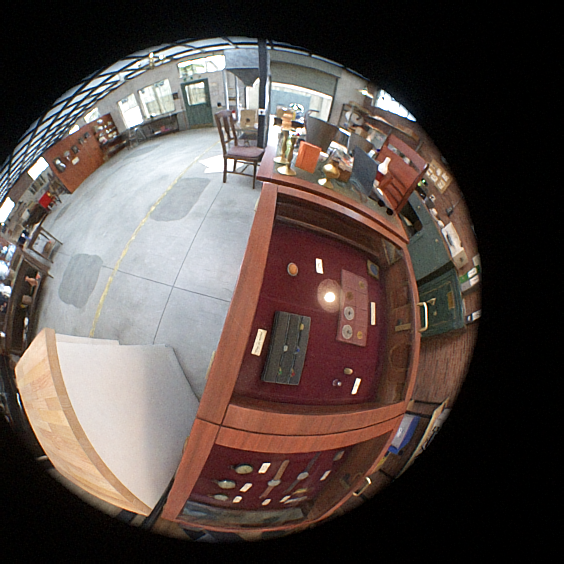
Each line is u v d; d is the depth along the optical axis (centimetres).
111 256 140.9
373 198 47.9
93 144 234.2
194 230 140.9
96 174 291.0
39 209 253.0
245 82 68.0
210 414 17.3
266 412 16.9
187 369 99.7
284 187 31.8
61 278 142.2
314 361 29.9
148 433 34.1
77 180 275.8
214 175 176.6
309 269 37.7
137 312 116.7
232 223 140.6
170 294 120.0
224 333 21.3
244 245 130.9
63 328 115.3
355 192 50.0
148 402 47.2
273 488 15.2
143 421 36.9
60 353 22.2
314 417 15.5
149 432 34.9
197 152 219.6
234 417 16.9
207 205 152.7
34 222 241.7
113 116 201.9
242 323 21.7
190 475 12.2
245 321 21.7
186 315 113.4
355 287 34.1
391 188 73.0
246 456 22.2
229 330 21.4
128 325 113.2
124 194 187.3
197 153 217.2
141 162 239.1
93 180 269.1
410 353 15.5
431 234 44.3
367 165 37.7
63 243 172.3
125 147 384.2
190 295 118.6
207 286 120.2
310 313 33.8
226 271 123.4
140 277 127.7
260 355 31.7
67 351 25.1
